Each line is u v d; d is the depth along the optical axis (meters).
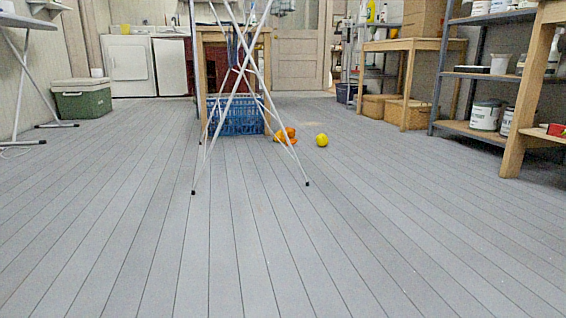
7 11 2.062
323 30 5.659
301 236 1.087
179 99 4.674
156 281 0.864
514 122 1.538
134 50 4.580
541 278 0.876
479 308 0.771
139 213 1.242
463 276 0.886
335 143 2.278
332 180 1.587
